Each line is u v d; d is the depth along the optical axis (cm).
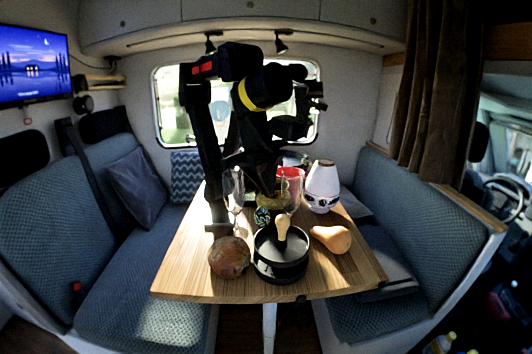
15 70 29.6
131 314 50.4
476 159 55.4
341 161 128.7
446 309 51.8
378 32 69.9
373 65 102.1
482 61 34.2
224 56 28.7
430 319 54.3
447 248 52.2
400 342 59.1
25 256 33.5
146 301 56.3
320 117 115.4
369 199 110.0
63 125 56.1
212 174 48.4
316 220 57.9
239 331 87.8
